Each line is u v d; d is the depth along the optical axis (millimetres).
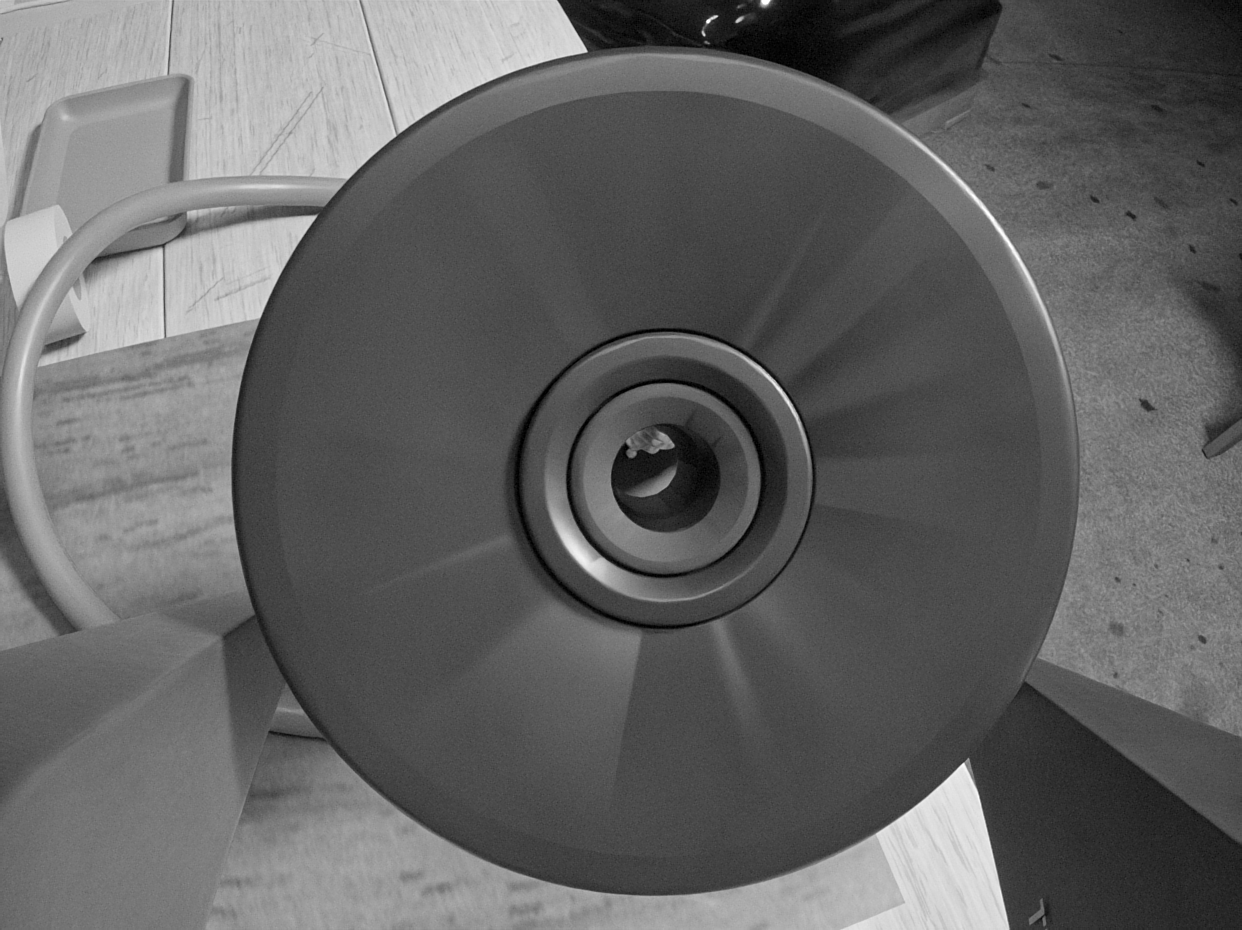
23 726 53
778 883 279
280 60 501
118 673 65
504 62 515
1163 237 1770
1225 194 1923
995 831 87
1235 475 1418
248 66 496
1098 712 76
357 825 275
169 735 67
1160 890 57
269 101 477
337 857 269
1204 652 1217
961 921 278
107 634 74
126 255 403
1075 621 1226
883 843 292
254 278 401
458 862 273
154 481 335
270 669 92
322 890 262
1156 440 1437
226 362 370
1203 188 1918
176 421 351
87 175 427
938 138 1843
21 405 305
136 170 431
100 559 314
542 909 268
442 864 272
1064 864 72
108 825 56
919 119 1733
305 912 258
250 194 399
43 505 301
